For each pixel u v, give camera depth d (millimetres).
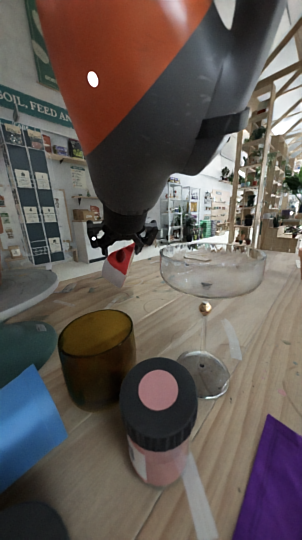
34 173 1369
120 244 3983
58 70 116
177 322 322
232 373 220
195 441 153
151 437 105
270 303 379
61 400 191
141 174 166
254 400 185
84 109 125
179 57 101
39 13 100
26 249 1418
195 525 112
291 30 2199
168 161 153
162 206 5556
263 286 466
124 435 159
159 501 122
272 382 204
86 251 3463
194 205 6154
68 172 3447
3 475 117
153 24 91
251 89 124
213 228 6888
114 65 100
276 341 268
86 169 3683
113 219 256
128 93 108
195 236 6058
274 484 127
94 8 87
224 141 142
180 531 110
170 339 279
